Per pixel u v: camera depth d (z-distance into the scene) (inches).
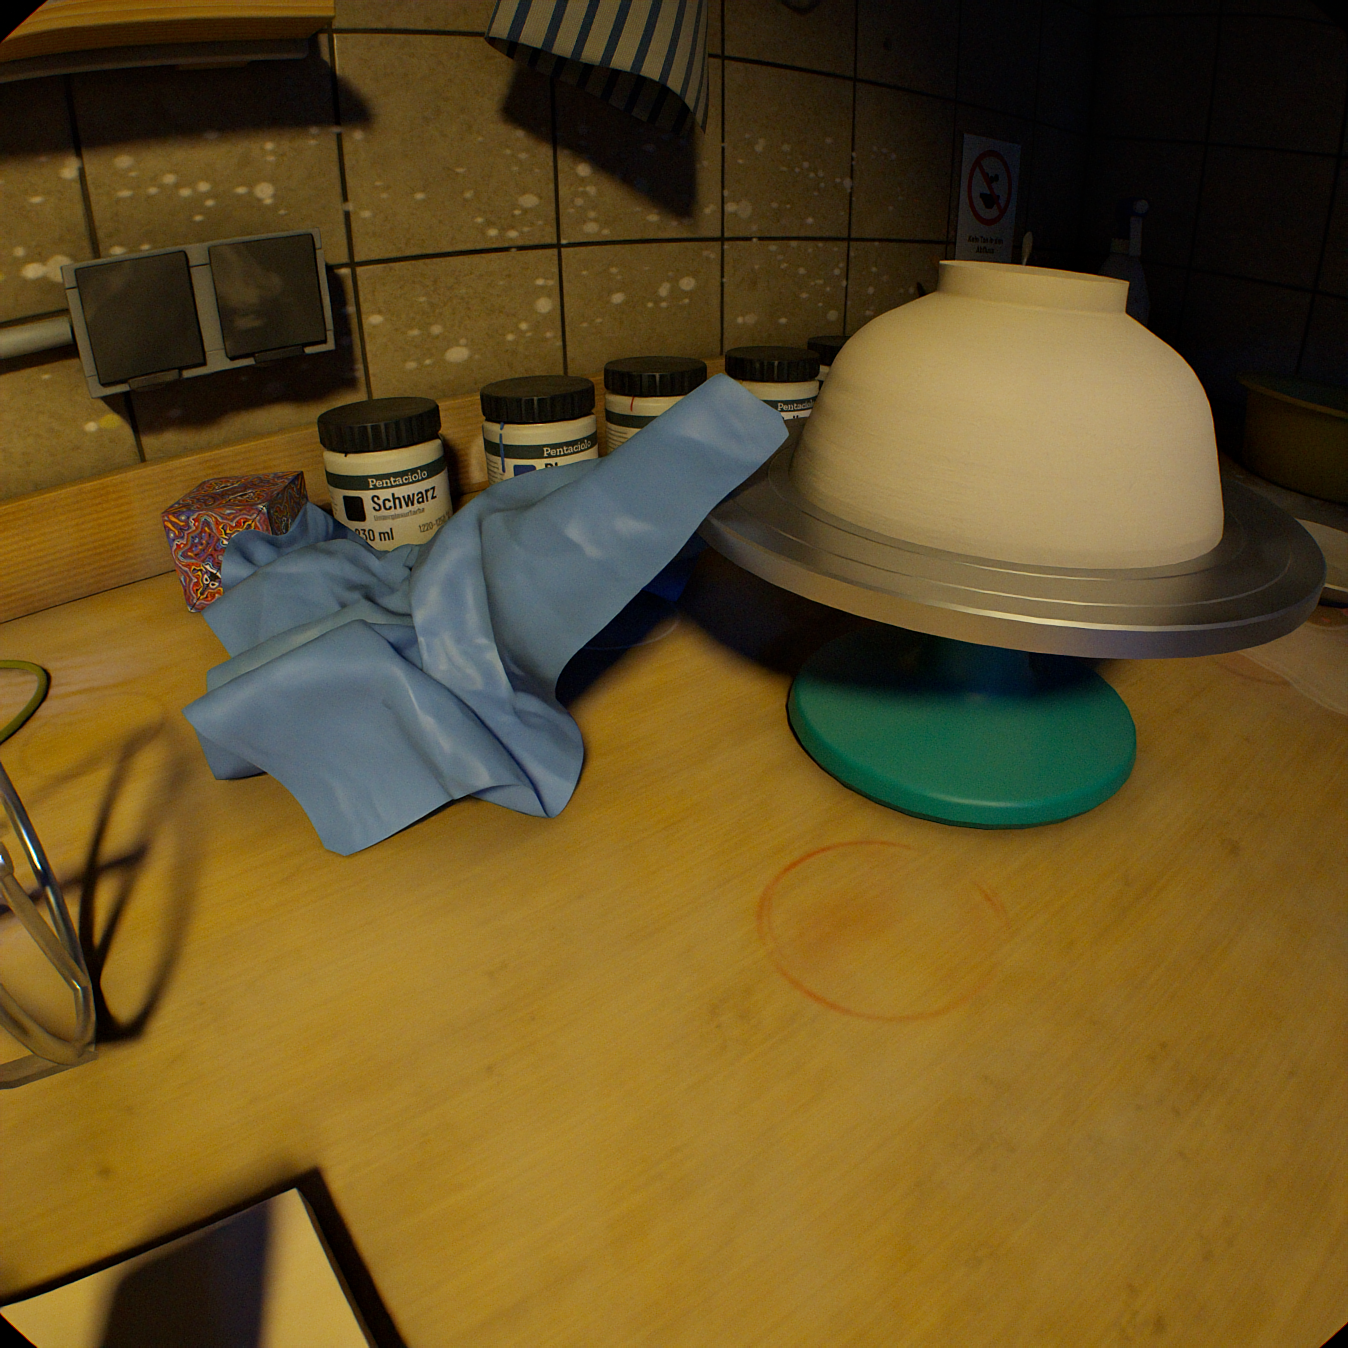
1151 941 9.21
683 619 16.47
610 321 24.51
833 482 9.86
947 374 8.69
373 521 18.28
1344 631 16.22
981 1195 6.69
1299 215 28.63
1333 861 10.14
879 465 9.28
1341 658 15.16
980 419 8.51
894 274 30.75
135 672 14.85
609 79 18.41
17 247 14.42
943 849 10.78
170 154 15.48
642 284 24.57
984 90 29.17
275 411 19.77
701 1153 7.21
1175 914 9.56
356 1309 5.57
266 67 15.74
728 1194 6.84
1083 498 8.41
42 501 16.40
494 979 9.00
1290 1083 7.30
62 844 10.60
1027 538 8.59
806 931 9.62
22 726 13.20
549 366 23.98
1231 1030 7.99
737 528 9.47
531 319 22.95
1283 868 10.11
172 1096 7.40
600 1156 7.18
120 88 14.17
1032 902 9.89
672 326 25.91
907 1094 7.69
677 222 24.25
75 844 10.62
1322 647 15.56
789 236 27.01
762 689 14.24
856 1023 8.47
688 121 19.48
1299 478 24.66
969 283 9.12
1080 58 31.68
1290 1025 7.93
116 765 12.27
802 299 28.59
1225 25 27.25
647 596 17.38
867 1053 8.14
